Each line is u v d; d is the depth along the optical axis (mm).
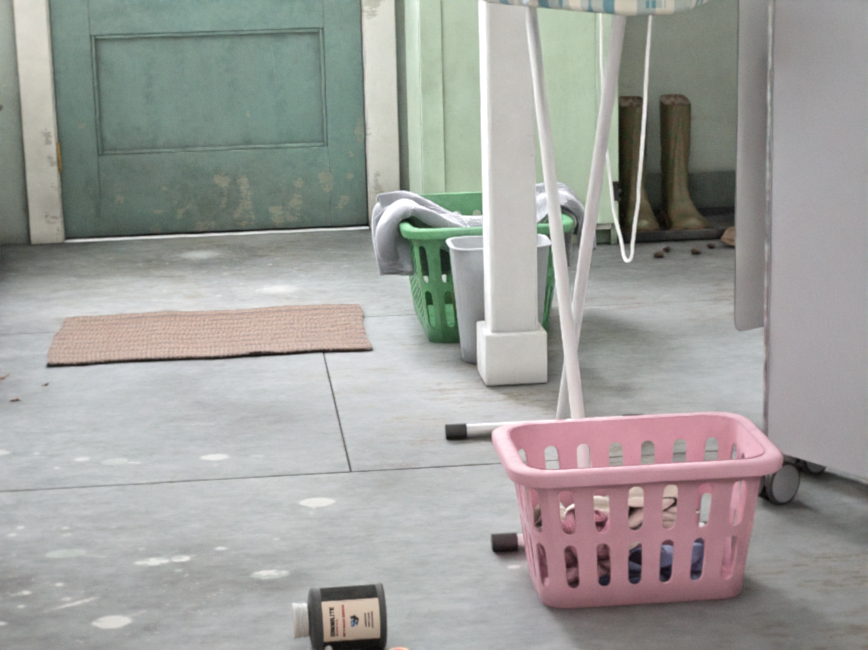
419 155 5391
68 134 5647
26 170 5635
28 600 2891
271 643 2707
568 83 5330
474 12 5258
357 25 5666
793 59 3054
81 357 4305
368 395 3966
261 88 5694
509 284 3979
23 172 5656
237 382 4093
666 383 4000
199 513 3264
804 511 3197
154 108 5673
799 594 2838
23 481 3460
